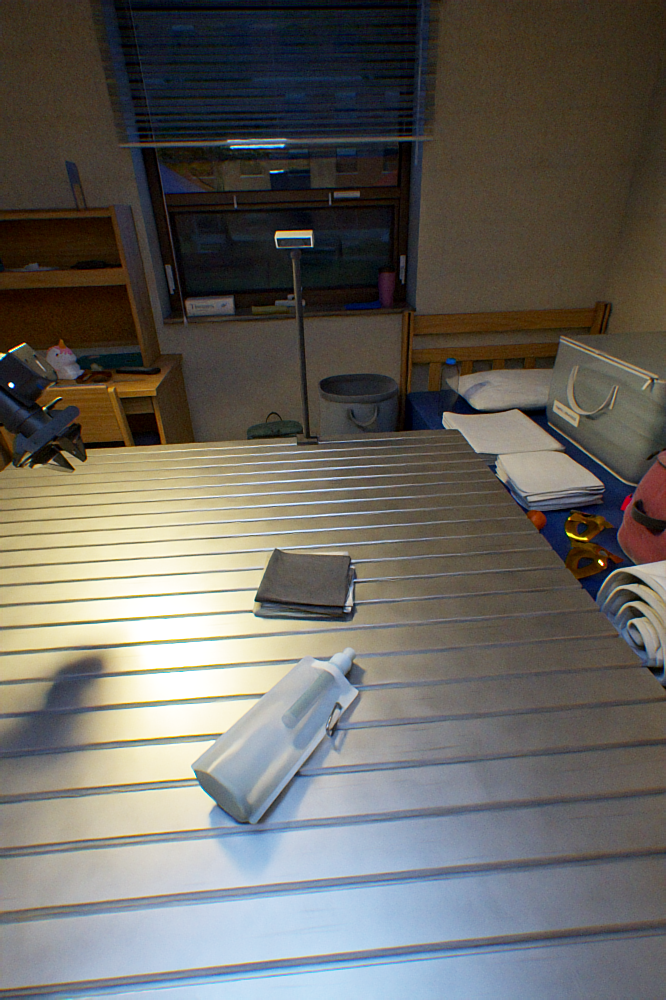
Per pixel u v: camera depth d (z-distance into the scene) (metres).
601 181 2.242
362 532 1.048
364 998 0.424
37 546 1.040
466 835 0.531
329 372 2.570
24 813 0.567
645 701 0.677
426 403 2.380
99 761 0.618
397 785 0.580
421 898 0.484
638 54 2.029
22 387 0.771
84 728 0.660
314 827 0.555
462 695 0.686
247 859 0.518
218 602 0.871
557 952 0.446
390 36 1.889
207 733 0.648
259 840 0.534
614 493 1.578
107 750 0.631
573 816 0.544
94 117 1.981
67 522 1.121
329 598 0.849
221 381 2.545
